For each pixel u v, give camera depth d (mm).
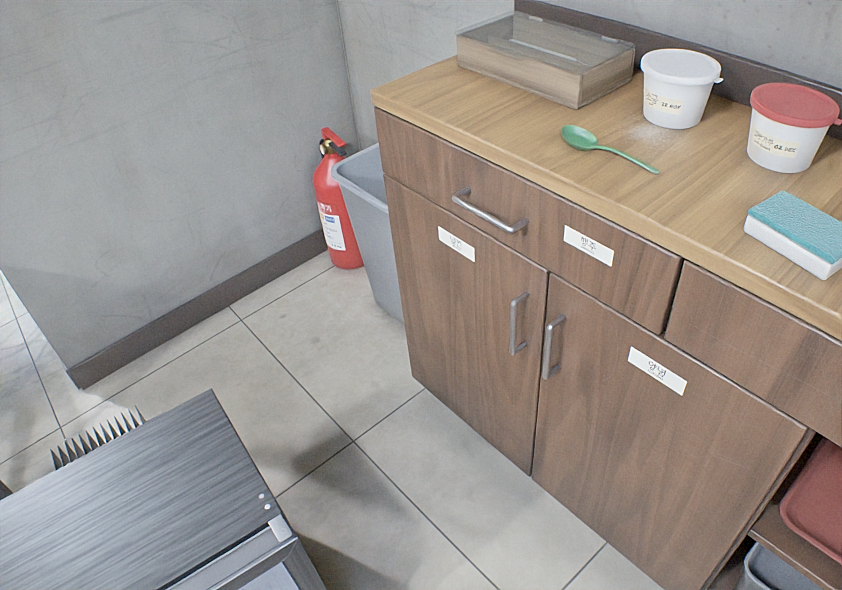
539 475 1251
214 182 1676
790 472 914
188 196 1640
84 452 926
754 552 1010
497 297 1038
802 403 647
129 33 1331
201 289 1814
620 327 831
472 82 1015
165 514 806
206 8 1426
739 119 867
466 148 899
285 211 1895
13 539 779
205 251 1761
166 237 1651
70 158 1371
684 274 697
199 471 857
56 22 1211
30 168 1316
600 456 1032
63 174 1377
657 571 1072
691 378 769
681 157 795
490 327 1106
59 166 1361
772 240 635
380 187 1708
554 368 990
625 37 1004
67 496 831
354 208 1580
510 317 968
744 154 793
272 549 772
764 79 854
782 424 684
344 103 1852
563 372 994
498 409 1246
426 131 962
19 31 1168
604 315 845
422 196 1070
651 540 1036
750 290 633
